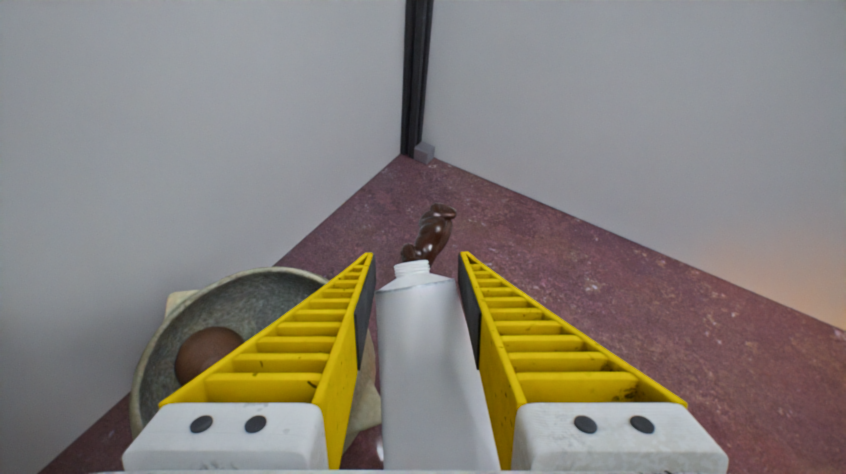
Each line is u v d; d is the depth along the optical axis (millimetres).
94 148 283
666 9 405
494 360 107
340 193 605
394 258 553
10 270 271
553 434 75
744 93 412
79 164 279
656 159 503
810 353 480
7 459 329
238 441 75
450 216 209
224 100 358
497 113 591
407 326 165
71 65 251
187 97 326
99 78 267
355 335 130
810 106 389
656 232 566
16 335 293
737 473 386
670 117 465
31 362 311
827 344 489
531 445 74
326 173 549
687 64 424
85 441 380
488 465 168
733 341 486
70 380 348
